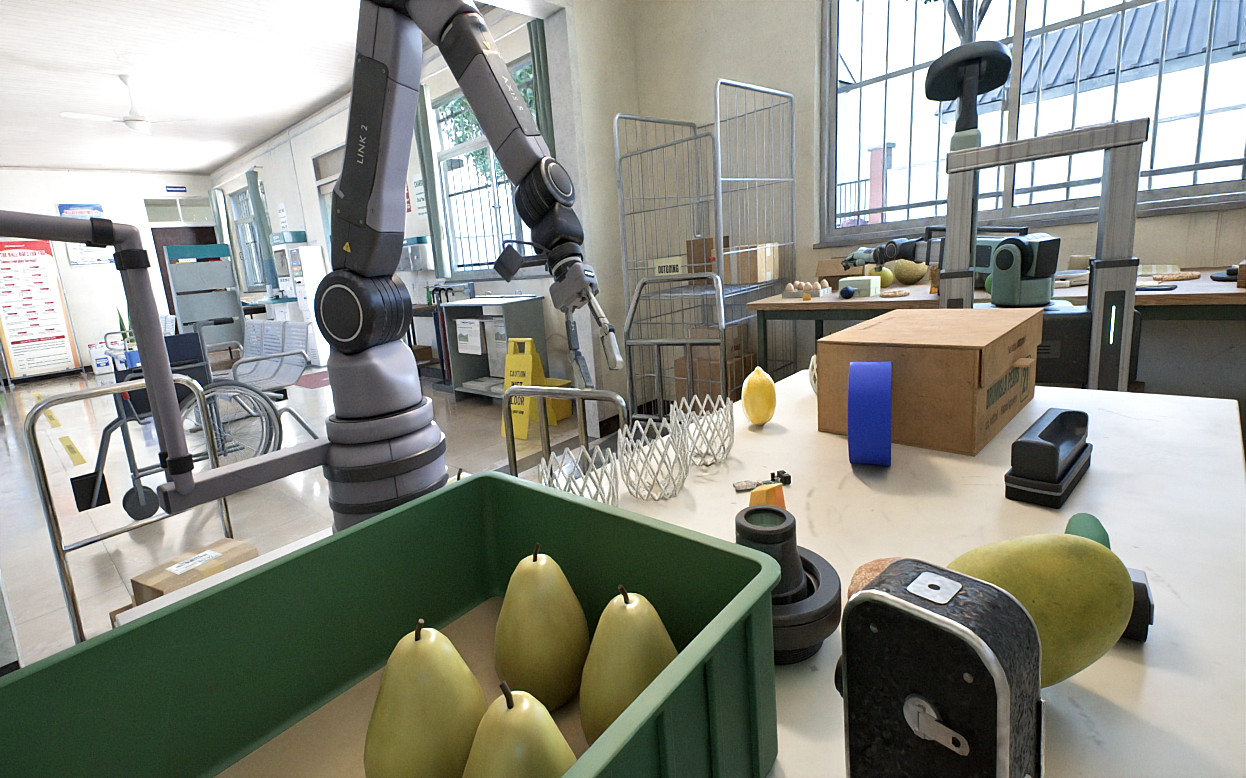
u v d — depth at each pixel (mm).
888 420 711
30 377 10079
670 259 3115
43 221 596
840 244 3291
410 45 737
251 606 402
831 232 3450
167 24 5014
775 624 415
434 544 502
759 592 318
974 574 385
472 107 713
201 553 1636
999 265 1904
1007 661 251
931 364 787
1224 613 458
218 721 393
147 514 3510
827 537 606
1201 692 390
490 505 537
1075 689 399
